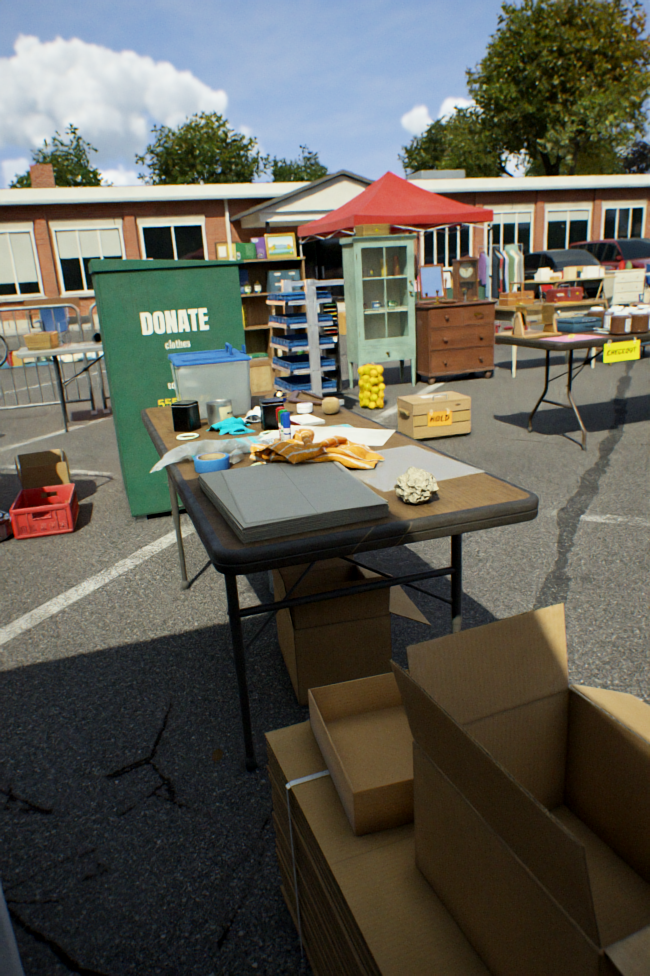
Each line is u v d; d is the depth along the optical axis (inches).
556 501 148.92
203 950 54.32
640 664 88.35
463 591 110.84
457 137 1441.20
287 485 66.23
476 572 117.32
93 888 60.51
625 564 116.87
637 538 127.15
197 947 54.59
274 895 58.74
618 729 39.02
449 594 110.13
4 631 107.05
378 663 84.76
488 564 120.12
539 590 109.62
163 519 152.82
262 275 280.55
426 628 100.28
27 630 106.92
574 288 319.01
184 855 63.38
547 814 25.66
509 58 1409.42
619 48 1395.40
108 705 86.63
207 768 74.43
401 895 39.42
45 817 68.95
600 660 89.75
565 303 306.27
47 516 158.08
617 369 312.08
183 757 76.38
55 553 137.14
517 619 40.30
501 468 174.87
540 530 133.66
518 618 40.32
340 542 56.86
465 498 63.71
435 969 35.19
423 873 40.35
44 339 242.98
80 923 57.26
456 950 36.09
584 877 24.81
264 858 62.52
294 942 54.51
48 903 59.31
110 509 161.80
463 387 290.96
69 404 308.96
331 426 95.79
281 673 91.25
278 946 54.27
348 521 59.13
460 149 1513.29
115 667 95.11
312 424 97.71
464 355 301.40
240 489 65.89
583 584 110.71
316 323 225.42
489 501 62.53
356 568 97.12
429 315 291.17
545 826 26.20
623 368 313.76
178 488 74.48
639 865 39.35
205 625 105.08
